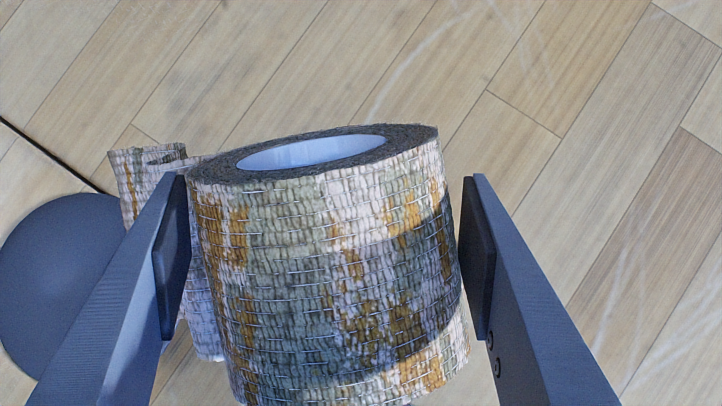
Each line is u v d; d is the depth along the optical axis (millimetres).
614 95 394
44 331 375
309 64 397
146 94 396
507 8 401
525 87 394
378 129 204
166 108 394
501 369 159
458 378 373
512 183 387
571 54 397
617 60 396
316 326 171
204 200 174
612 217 384
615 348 374
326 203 165
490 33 399
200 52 399
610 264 381
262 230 168
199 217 180
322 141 205
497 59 397
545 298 148
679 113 392
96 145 392
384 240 170
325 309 170
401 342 175
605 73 395
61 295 378
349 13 401
